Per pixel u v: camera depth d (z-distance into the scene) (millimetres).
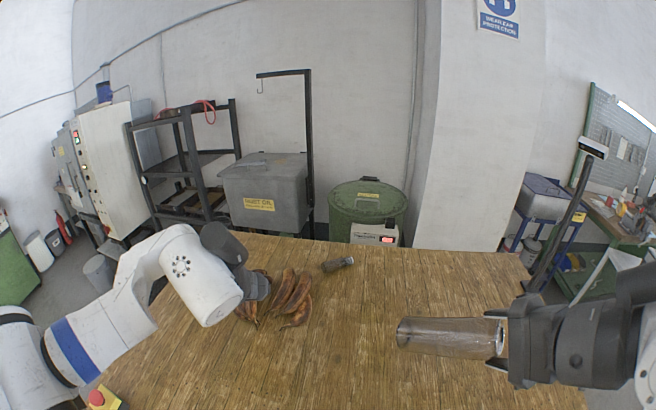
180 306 531
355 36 1174
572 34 733
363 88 1343
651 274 55
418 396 354
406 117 1389
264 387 374
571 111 1037
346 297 600
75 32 1084
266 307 563
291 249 776
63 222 1674
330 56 1265
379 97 1355
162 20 1160
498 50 744
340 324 525
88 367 98
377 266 705
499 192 1102
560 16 701
